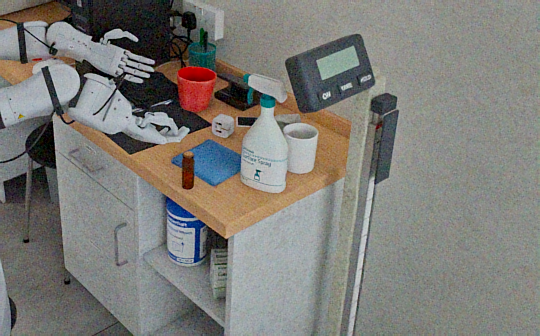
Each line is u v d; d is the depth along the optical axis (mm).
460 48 1600
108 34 2053
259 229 1701
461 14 1575
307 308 1957
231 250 1679
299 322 1959
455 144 1680
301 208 1770
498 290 1699
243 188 1740
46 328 2399
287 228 1766
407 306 1940
